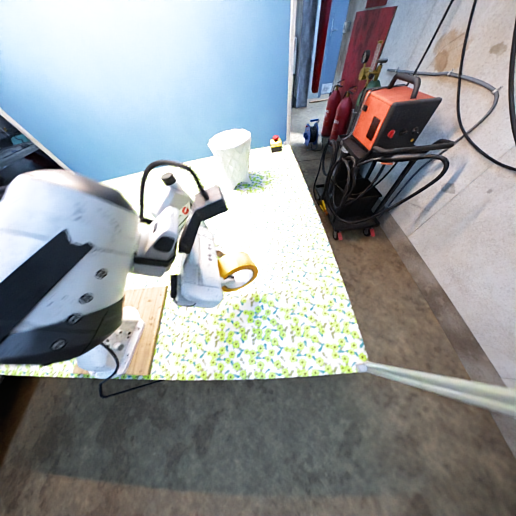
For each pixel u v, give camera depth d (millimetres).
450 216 817
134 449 829
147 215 784
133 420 902
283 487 691
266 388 913
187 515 676
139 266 219
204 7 516
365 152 886
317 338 407
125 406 945
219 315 474
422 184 947
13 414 985
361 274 1190
